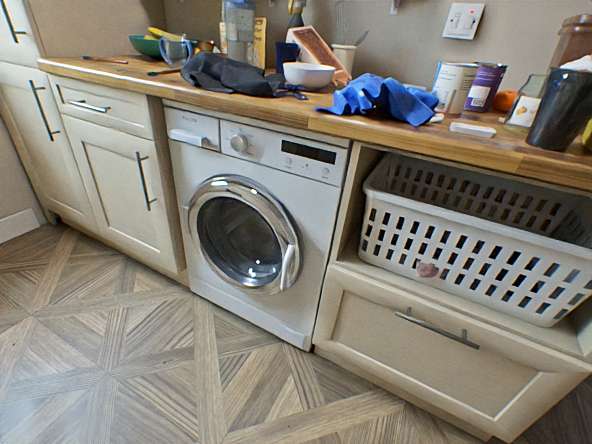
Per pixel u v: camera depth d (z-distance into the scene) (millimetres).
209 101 736
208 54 858
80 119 1074
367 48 1042
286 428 920
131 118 943
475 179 902
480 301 721
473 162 524
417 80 1015
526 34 840
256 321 1199
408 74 1019
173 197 1081
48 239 1593
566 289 610
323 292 878
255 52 1134
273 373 1063
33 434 861
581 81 446
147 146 958
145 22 1293
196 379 1026
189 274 1278
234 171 884
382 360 901
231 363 1084
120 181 1140
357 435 918
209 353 1110
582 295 632
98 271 1422
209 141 872
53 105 1109
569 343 649
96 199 1281
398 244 749
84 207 1371
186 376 1032
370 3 979
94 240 1613
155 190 1046
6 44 1074
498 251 809
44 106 1154
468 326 699
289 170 784
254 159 823
